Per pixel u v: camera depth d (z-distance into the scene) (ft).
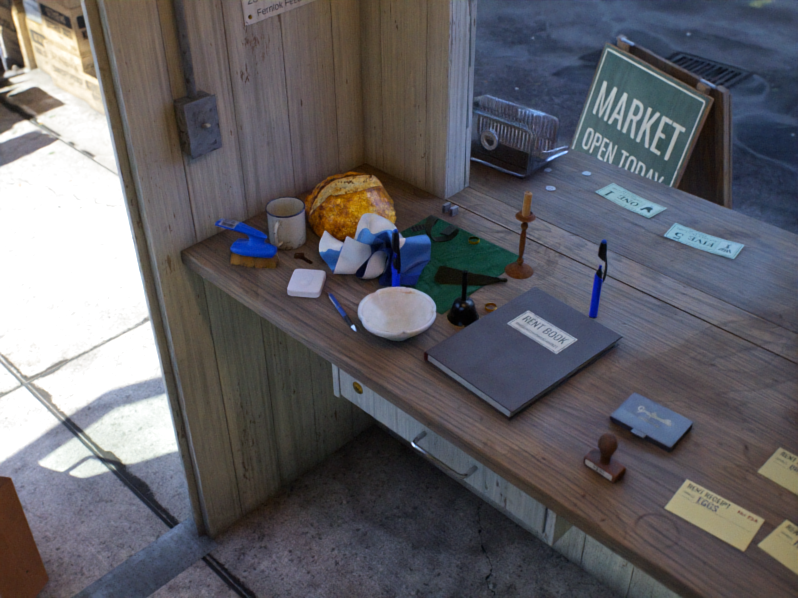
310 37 6.474
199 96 5.882
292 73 6.492
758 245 6.389
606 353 5.439
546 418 5.003
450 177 6.892
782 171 13.467
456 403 5.108
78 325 10.623
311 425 8.458
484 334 5.481
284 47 6.339
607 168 7.330
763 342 5.512
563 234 6.526
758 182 13.206
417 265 6.117
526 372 5.195
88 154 14.143
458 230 6.421
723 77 16.465
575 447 4.822
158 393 9.652
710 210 6.782
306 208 6.604
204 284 6.726
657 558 4.239
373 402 5.602
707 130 9.431
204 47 5.856
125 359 10.113
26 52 16.726
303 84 6.612
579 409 5.058
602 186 7.093
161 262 6.339
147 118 5.767
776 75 16.376
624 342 5.531
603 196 6.953
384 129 7.110
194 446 7.392
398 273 5.681
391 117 6.989
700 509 4.467
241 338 7.263
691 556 4.246
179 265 6.470
